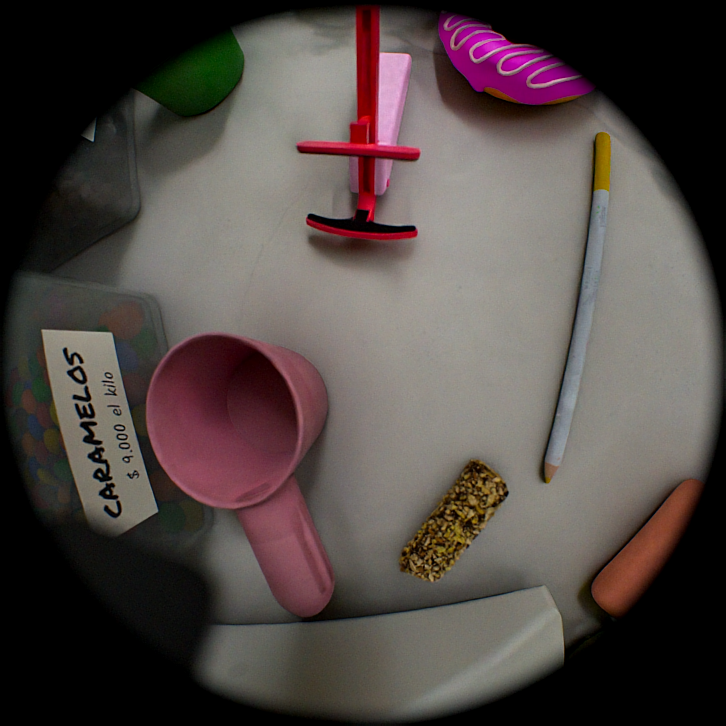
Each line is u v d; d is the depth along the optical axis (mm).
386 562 186
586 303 153
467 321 172
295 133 185
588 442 163
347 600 192
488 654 125
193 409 169
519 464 170
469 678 117
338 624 173
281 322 191
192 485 144
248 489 150
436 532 166
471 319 172
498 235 167
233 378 194
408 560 170
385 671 131
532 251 164
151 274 207
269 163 189
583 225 159
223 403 193
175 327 205
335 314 185
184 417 163
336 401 187
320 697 123
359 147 133
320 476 191
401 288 178
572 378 156
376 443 184
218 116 194
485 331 171
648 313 154
